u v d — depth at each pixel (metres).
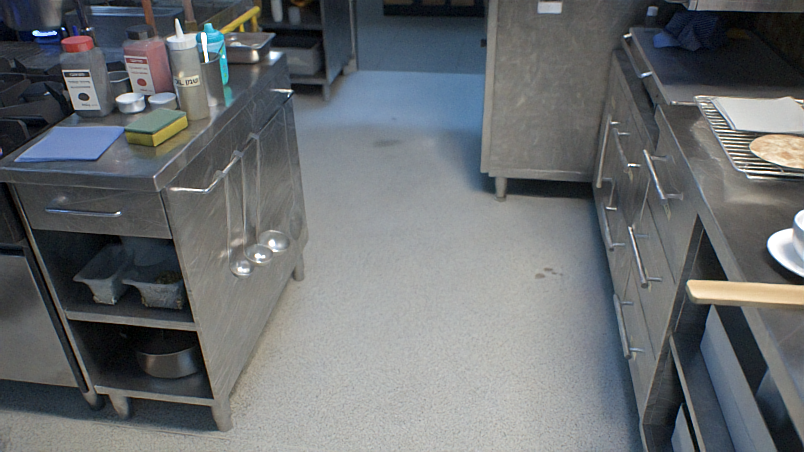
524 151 2.822
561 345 2.171
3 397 2.019
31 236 1.533
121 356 1.910
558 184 3.150
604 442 1.825
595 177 2.727
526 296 2.402
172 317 1.628
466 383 2.030
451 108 4.037
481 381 2.036
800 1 1.529
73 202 1.455
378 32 5.598
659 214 1.619
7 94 1.713
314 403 1.972
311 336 2.234
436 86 4.389
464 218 2.892
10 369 1.822
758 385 1.241
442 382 2.036
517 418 1.906
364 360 2.128
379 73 4.649
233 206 1.755
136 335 1.826
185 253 1.500
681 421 1.516
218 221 1.667
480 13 5.932
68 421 1.930
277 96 2.039
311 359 2.137
